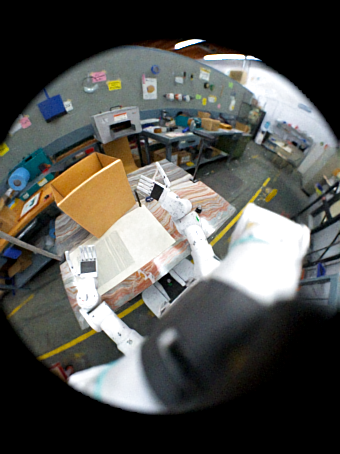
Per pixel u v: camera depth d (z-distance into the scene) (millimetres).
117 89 640
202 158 1990
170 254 556
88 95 532
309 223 1550
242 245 115
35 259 880
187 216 443
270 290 62
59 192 444
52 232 932
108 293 443
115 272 498
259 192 1906
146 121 1378
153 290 746
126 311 929
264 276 71
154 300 709
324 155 1336
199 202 734
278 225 136
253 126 3614
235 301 66
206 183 1911
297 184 2413
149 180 488
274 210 1673
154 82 746
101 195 449
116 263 522
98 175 380
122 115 658
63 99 410
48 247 956
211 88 1047
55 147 697
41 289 882
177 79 804
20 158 458
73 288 431
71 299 399
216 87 1090
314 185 1778
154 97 926
